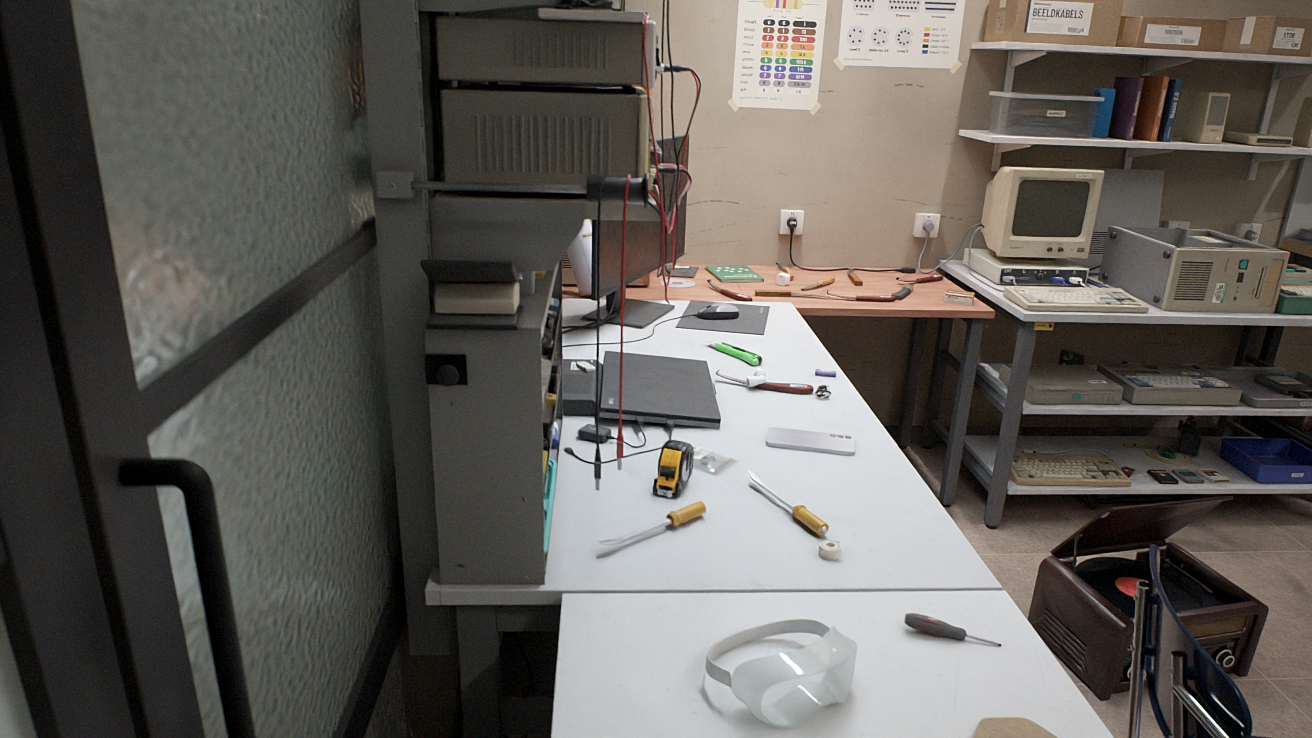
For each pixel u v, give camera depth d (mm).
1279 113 3116
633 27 1071
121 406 521
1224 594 2184
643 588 1209
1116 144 2842
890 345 3348
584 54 1079
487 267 1017
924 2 2924
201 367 629
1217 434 3495
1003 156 3119
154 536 561
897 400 3430
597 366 1118
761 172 3094
